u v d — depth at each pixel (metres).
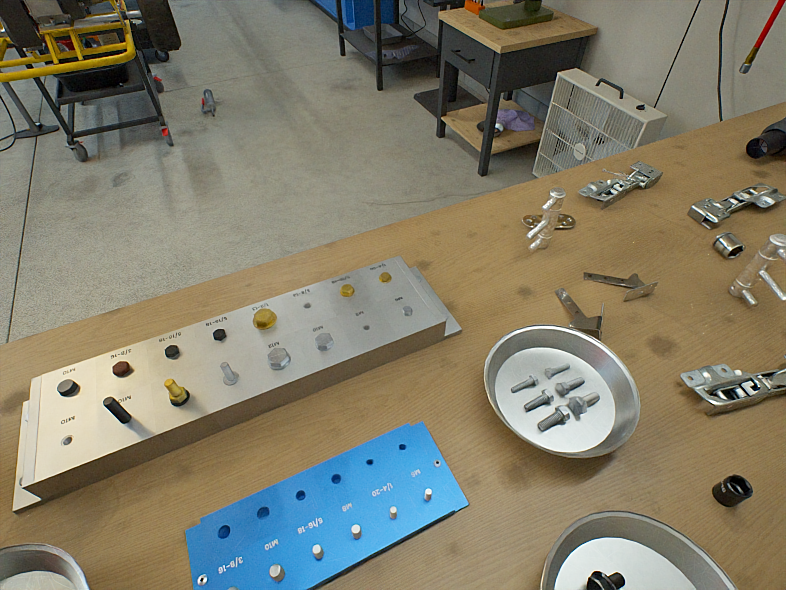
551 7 2.267
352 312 0.507
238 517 0.385
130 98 3.082
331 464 0.416
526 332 0.490
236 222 2.142
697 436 0.443
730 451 0.433
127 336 0.534
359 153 2.561
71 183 2.381
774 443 0.438
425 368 0.500
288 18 4.234
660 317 0.547
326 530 0.378
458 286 0.585
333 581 0.363
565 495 0.406
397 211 2.189
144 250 2.012
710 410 0.451
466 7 2.221
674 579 0.348
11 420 0.462
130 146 2.639
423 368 0.500
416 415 0.461
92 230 2.111
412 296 0.523
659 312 0.552
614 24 1.984
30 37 1.789
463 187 2.322
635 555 0.360
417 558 0.373
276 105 2.988
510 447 0.437
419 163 2.483
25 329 1.710
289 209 2.208
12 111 2.964
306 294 0.527
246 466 0.427
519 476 0.418
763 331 0.531
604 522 0.362
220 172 2.440
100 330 0.541
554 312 0.553
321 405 0.470
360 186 2.337
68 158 2.554
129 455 0.413
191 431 0.430
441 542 0.381
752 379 0.466
